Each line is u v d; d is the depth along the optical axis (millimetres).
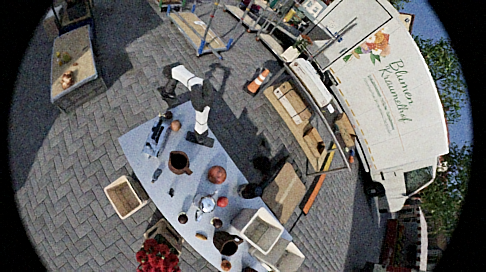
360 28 1451
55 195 509
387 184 2486
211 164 887
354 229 2402
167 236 773
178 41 1733
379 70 1696
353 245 2227
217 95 1725
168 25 1756
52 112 635
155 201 651
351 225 2365
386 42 1302
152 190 664
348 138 1387
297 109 1767
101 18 1132
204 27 1830
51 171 539
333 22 1777
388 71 1556
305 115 1722
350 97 2489
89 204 701
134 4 1548
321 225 1863
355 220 2523
